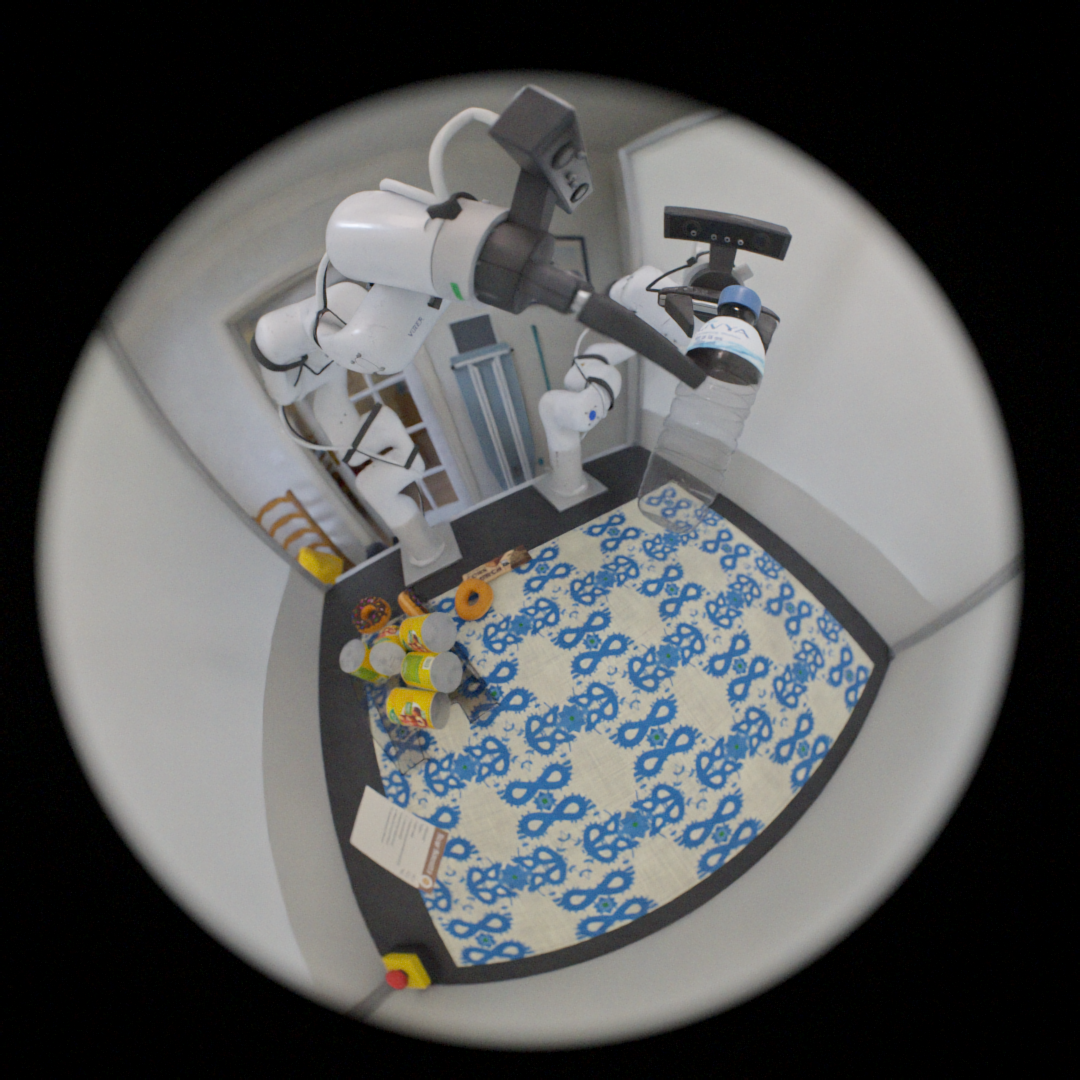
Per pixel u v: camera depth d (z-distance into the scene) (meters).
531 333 1.176
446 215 0.061
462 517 0.822
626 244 0.807
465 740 0.401
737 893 0.115
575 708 0.410
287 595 0.547
